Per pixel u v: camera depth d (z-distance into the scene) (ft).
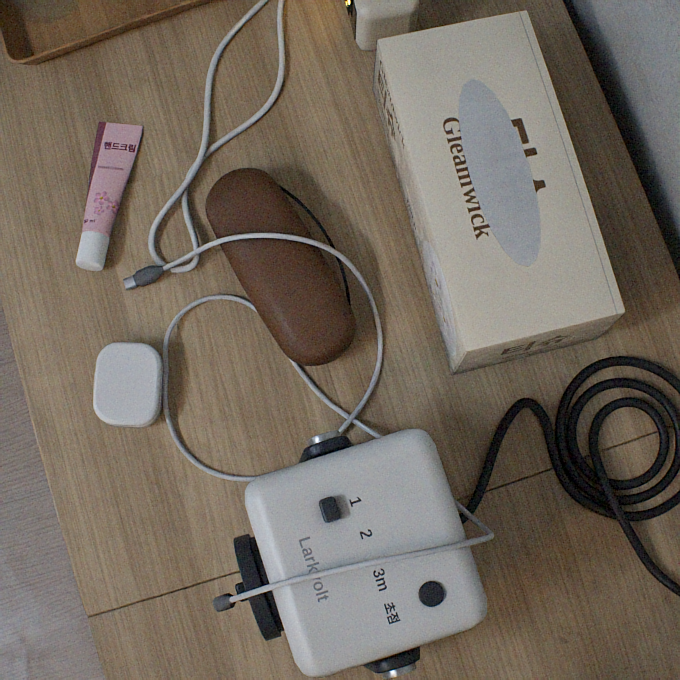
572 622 2.450
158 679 2.408
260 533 2.045
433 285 2.508
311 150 2.704
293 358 2.498
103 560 2.469
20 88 2.736
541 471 2.532
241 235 2.509
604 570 2.478
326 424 2.549
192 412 2.551
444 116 2.420
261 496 2.051
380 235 2.656
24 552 4.703
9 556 4.697
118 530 2.485
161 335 2.592
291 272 2.495
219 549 2.479
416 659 2.103
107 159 2.672
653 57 2.473
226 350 2.586
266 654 2.426
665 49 2.394
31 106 2.725
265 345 2.590
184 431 2.541
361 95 2.740
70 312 2.602
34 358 2.575
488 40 2.466
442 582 2.016
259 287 2.503
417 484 2.057
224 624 2.440
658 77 2.483
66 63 2.754
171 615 2.443
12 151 2.696
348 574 2.017
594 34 2.785
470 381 2.577
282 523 2.037
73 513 2.492
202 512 2.498
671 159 2.564
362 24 2.605
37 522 4.735
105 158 2.673
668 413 2.550
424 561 2.024
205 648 2.427
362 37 2.670
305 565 2.020
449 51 2.457
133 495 2.505
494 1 2.809
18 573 4.681
